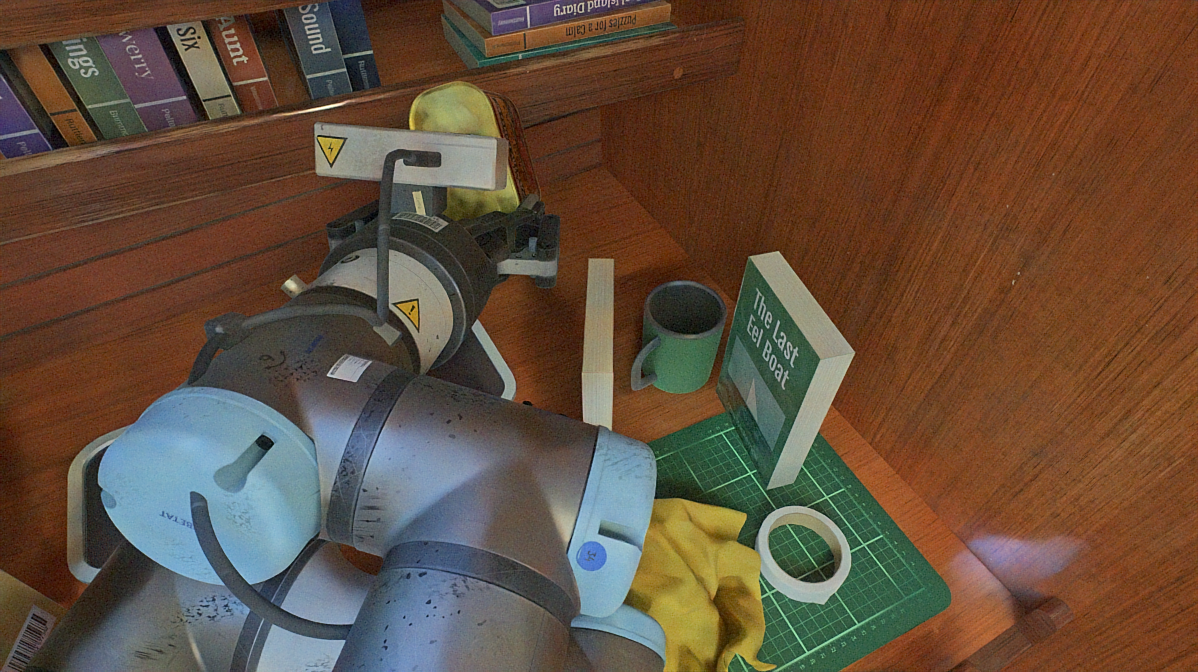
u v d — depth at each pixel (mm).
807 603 504
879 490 580
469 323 307
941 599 508
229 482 173
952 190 445
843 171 531
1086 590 453
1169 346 355
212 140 435
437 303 281
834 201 552
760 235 664
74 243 638
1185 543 382
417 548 178
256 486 172
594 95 554
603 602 196
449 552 174
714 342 607
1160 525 391
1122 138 343
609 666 340
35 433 611
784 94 564
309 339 215
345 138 296
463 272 300
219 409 178
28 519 549
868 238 530
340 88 491
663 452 602
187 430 170
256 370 195
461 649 157
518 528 181
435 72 569
